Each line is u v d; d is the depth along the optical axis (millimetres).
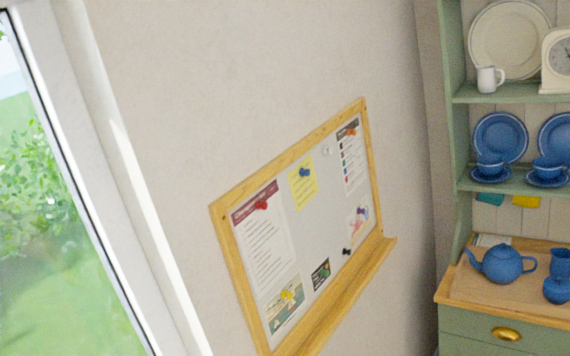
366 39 1181
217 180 761
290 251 940
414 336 1756
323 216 1041
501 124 1428
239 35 776
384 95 1300
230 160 783
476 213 1645
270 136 870
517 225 1557
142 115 627
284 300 937
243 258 818
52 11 584
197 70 704
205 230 746
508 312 1255
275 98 874
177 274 710
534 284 1318
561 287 1183
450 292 1369
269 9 838
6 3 533
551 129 1323
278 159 868
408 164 1505
